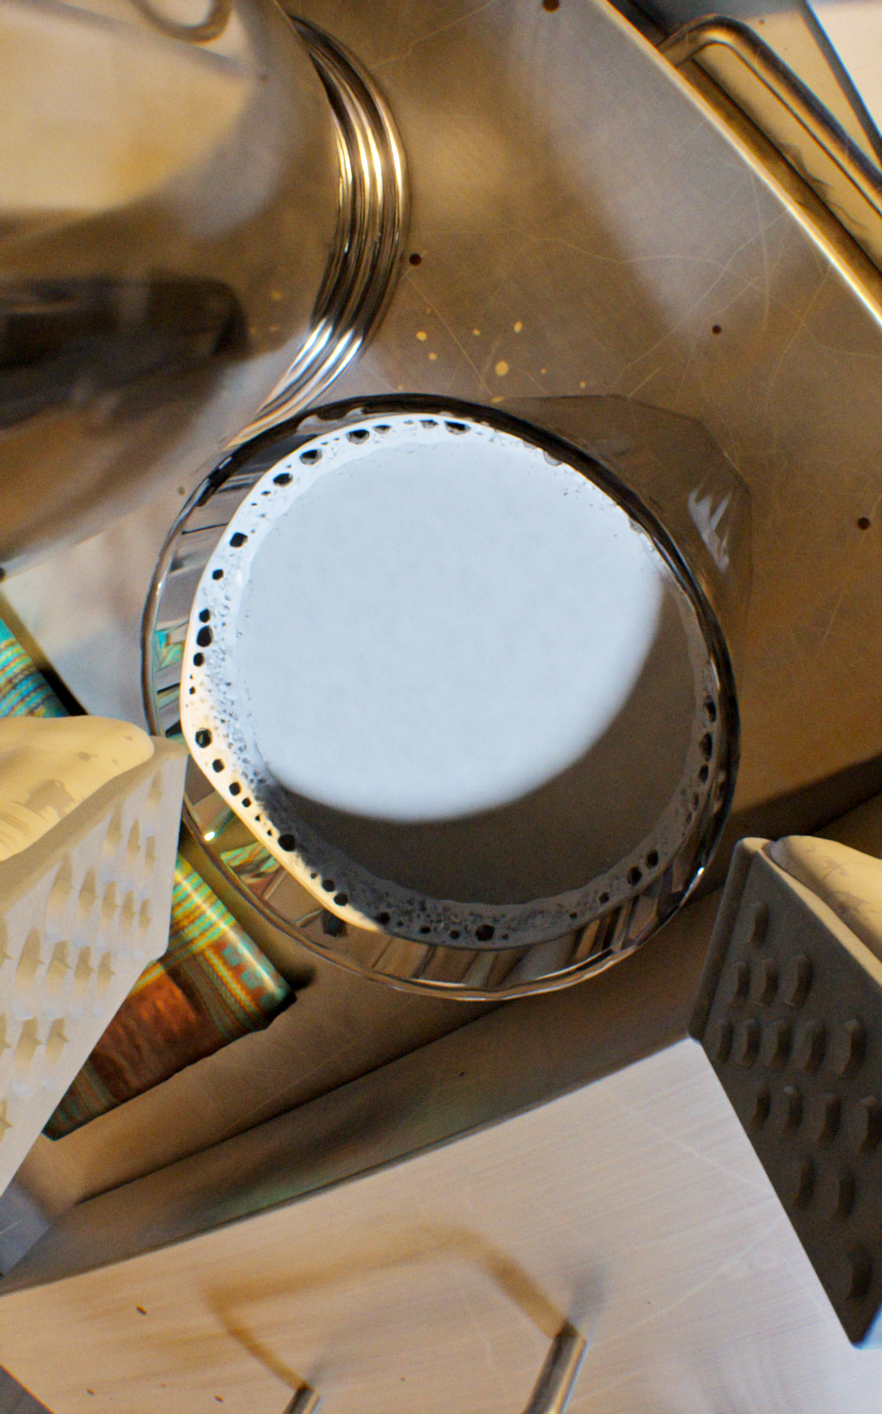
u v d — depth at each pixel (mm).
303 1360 295
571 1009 279
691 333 242
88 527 189
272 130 167
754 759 273
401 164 245
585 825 154
